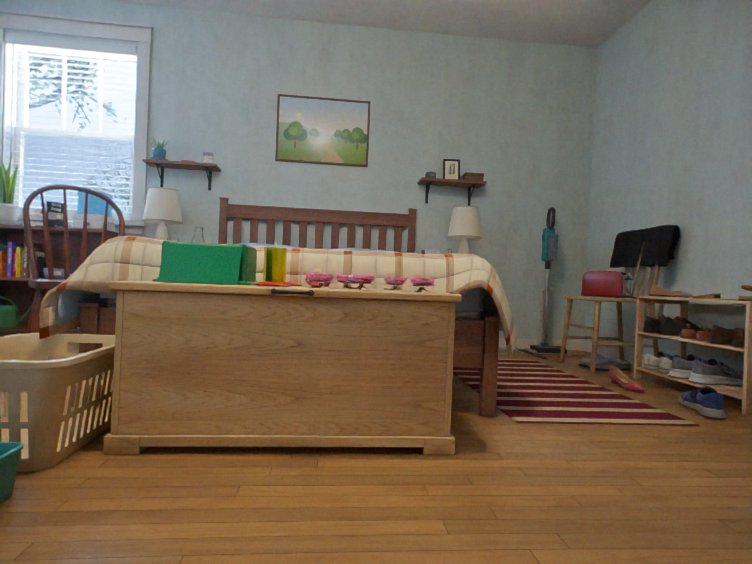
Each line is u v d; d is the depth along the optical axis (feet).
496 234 12.801
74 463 4.078
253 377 4.445
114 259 5.549
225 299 4.413
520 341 12.865
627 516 3.524
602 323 12.224
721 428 5.986
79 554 2.787
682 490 4.042
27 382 3.786
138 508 3.343
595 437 5.374
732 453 5.055
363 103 12.382
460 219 11.877
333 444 4.487
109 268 5.512
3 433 4.716
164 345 4.362
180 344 4.376
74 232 11.032
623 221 11.525
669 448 5.115
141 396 4.346
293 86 12.223
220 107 12.044
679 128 9.806
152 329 4.350
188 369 4.385
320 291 4.423
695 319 9.161
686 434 5.658
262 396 4.455
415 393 4.602
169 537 2.991
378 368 4.563
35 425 3.835
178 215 11.366
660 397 7.601
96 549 2.840
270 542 2.973
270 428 4.465
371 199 12.451
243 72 12.094
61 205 11.011
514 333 6.071
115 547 2.866
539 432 5.464
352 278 4.695
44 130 11.926
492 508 3.547
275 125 12.186
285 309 4.469
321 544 2.973
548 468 4.383
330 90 12.319
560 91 12.945
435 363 4.619
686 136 9.602
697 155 9.291
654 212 10.439
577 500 3.749
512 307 12.864
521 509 3.552
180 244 4.656
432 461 4.428
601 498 3.806
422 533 3.151
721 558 3.032
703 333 7.720
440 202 12.638
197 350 4.392
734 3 8.619
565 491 3.904
